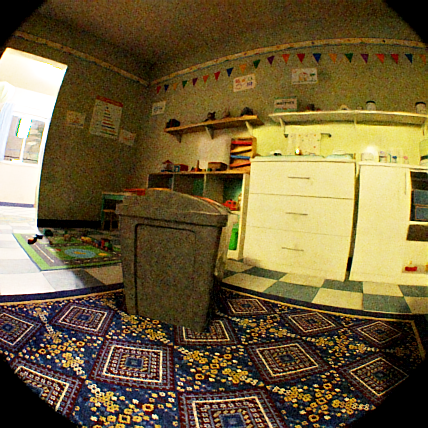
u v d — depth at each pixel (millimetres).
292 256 1686
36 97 4201
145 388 423
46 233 1942
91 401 319
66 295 849
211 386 467
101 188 3145
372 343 605
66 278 1055
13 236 1596
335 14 1863
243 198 2119
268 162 1845
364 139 1846
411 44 1408
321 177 1603
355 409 304
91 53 2621
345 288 1304
